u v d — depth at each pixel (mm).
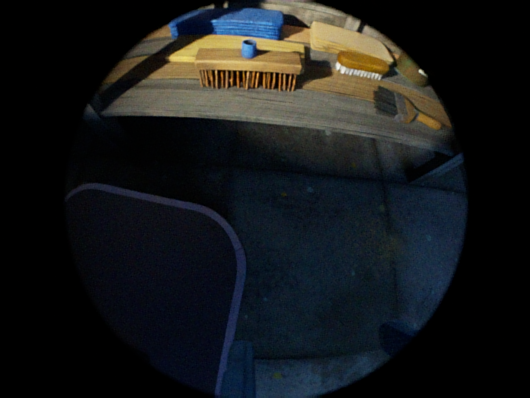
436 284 563
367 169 688
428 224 639
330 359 466
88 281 255
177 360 236
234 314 269
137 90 426
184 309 263
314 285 535
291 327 491
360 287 543
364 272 560
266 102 443
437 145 465
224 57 382
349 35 547
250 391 55
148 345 238
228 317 266
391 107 453
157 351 237
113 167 597
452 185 718
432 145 461
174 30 487
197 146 652
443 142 474
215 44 485
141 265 277
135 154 591
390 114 465
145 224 299
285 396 420
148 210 307
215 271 287
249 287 518
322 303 520
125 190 315
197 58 375
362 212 627
